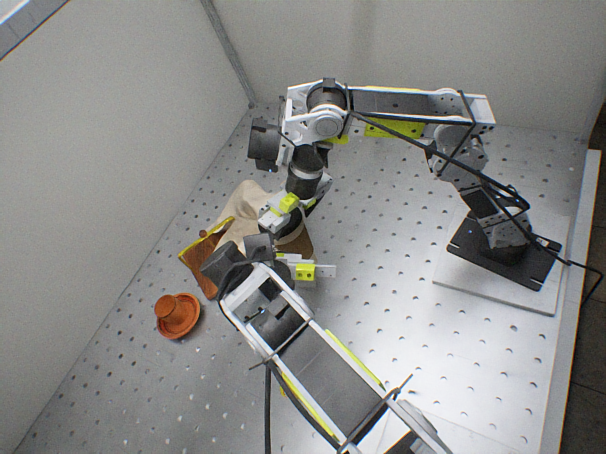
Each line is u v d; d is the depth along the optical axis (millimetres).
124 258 1169
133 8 1028
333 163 1254
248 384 927
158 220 1251
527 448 716
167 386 982
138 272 1219
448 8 931
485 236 867
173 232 1272
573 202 949
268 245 599
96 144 1019
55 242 980
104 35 977
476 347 833
